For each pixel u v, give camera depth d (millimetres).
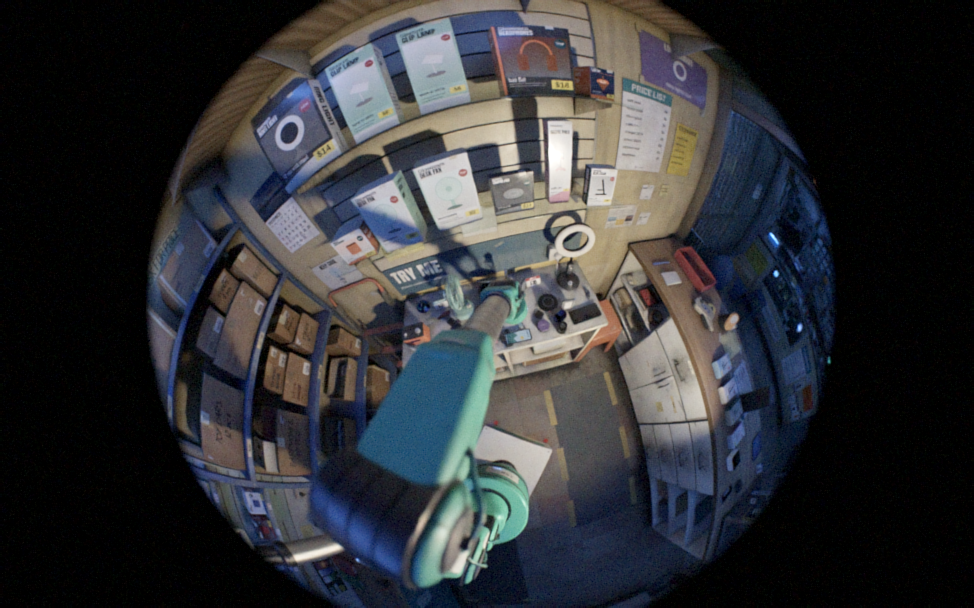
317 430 651
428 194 453
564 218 822
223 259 391
